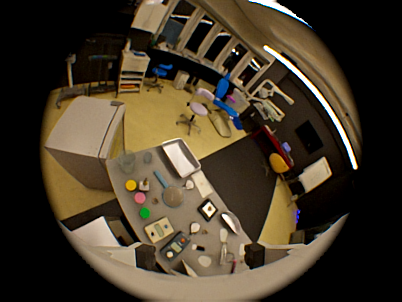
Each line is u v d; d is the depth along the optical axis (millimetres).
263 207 2115
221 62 3201
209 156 2116
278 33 1386
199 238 431
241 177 2284
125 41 1145
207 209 532
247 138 3698
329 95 1511
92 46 778
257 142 4051
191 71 3086
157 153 589
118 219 715
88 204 683
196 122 2535
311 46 872
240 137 3399
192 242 404
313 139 2446
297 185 3168
